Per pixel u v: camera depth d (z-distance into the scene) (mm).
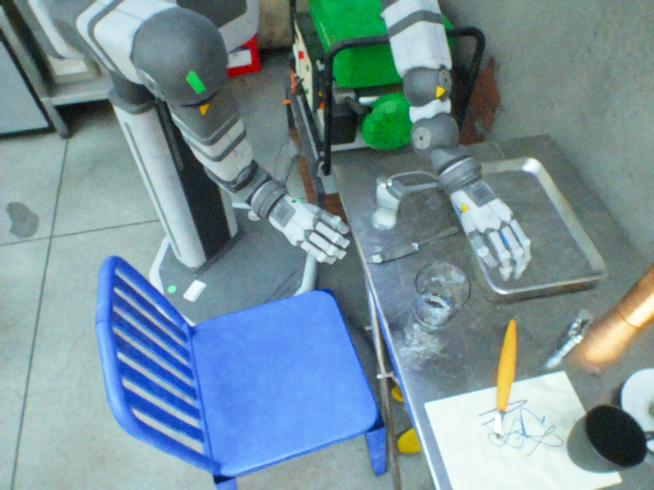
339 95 1444
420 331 839
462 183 654
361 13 1395
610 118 1016
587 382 784
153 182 1157
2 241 1820
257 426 1031
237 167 645
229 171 634
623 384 783
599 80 1027
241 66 2464
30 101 1999
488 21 1424
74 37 548
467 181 653
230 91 523
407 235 969
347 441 1392
